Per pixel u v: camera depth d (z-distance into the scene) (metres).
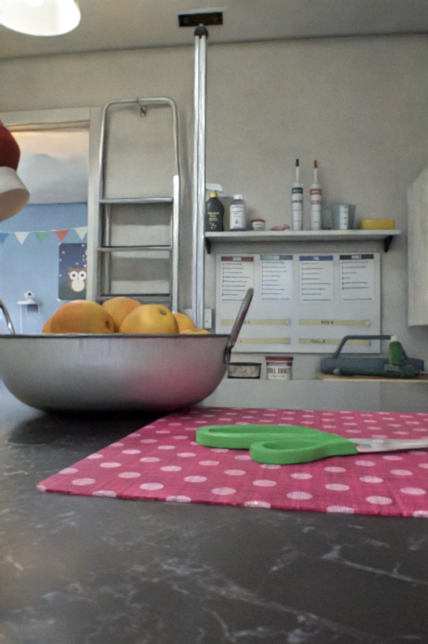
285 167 2.437
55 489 0.278
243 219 2.351
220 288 2.449
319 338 2.388
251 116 2.462
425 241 2.011
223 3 2.177
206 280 2.472
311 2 2.162
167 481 0.296
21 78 2.614
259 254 2.431
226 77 2.481
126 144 2.536
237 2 2.169
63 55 2.588
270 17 2.273
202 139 0.980
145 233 2.514
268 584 0.177
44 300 5.603
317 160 2.419
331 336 2.381
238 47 2.477
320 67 2.426
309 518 0.242
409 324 2.271
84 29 2.371
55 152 4.022
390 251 2.368
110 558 0.196
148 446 0.389
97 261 2.429
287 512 0.250
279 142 2.443
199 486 0.287
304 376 2.404
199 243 0.981
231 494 0.273
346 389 0.826
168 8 2.214
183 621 0.153
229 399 0.688
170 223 2.456
